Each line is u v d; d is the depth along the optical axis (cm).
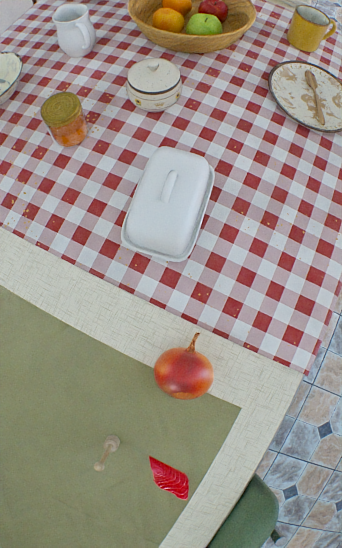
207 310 48.5
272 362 47.4
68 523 42.4
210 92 55.4
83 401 46.3
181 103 54.9
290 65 55.5
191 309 48.6
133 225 44.7
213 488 43.9
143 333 48.2
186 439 45.3
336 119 54.1
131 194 51.7
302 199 51.7
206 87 55.7
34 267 49.8
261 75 56.5
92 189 51.8
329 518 107.0
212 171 51.0
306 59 57.9
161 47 57.7
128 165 52.6
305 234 50.6
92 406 46.2
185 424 45.8
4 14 126.4
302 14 53.3
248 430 45.6
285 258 50.0
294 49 58.4
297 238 50.5
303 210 51.4
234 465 44.6
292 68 55.7
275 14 60.6
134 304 48.9
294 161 53.0
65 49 53.8
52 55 57.8
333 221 50.7
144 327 48.3
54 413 45.9
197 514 43.1
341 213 50.9
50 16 60.8
